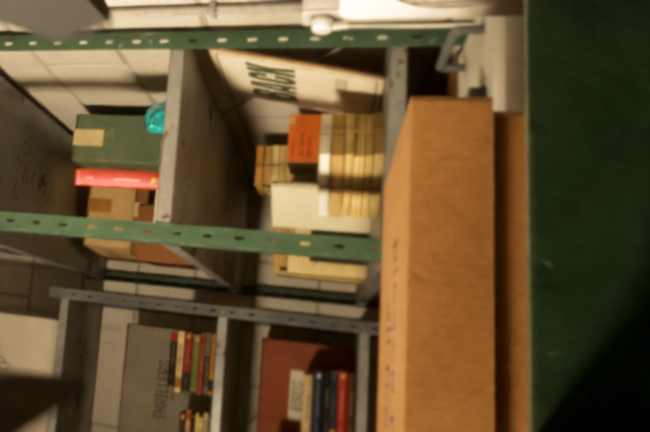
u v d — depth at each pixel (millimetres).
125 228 1564
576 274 439
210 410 2677
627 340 423
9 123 2124
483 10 854
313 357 2605
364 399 2283
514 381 531
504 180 565
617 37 460
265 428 2609
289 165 1969
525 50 482
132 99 2190
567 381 429
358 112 1777
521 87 982
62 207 2568
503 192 563
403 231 618
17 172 2192
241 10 1467
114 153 2190
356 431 2272
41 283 3204
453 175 571
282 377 2626
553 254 445
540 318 440
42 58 1943
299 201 1872
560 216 449
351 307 2761
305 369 2605
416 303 558
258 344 2846
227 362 2513
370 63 1701
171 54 1616
